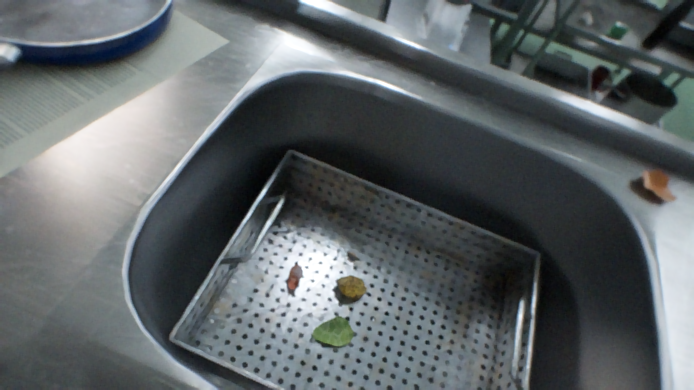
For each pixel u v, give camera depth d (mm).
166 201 312
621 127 409
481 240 496
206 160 355
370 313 485
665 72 1908
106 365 234
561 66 1854
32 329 238
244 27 428
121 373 233
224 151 384
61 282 255
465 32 1296
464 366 469
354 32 434
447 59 421
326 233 535
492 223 505
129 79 359
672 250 358
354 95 431
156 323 336
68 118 324
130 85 355
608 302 377
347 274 508
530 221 470
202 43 402
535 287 449
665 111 1608
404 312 493
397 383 446
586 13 1428
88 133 320
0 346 230
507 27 2460
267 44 419
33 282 252
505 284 526
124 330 246
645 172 400
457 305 510
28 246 264
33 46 320
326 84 424
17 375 224
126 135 325
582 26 1436
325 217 549
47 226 273
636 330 333
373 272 515
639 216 375
